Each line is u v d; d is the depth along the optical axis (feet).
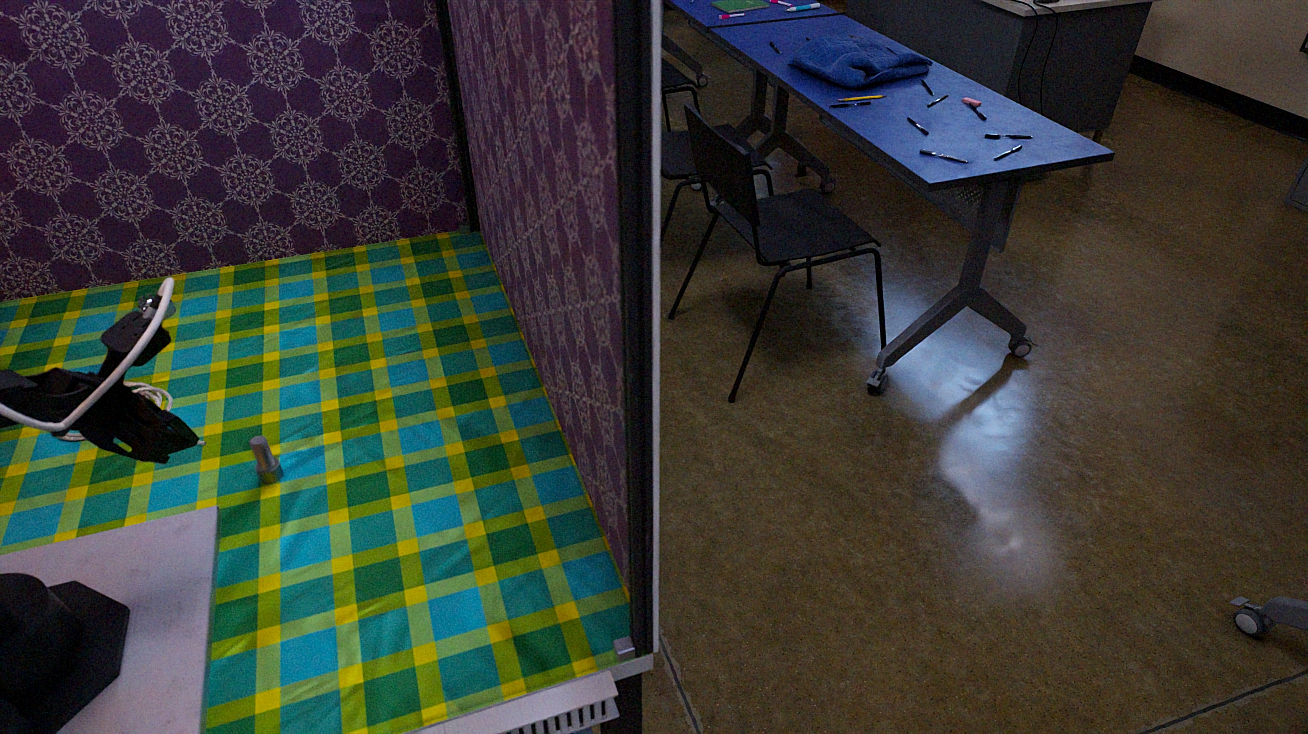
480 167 4.768
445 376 4.241
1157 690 6.082
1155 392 8.804
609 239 2.330
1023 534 7.250
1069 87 12.804
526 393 4.131
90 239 4.762
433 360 4.349
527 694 2.847
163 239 4.894
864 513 7.441
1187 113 15.153
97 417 2.808
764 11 11.525
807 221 8.747
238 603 3.140
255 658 2.954
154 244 4.893
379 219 5.262
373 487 3.618
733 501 7.557
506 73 3.328
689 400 8.701
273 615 3.097
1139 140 14.181
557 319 3.402
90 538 3.321
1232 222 11.821
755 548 7.122
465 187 5.264
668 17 20.347
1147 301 10.202
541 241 3.375
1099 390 8.830
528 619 3.079
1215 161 13.479
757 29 10.835
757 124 12.303
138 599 3.087
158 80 4.423
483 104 4.122
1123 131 14.500
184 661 2.882
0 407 2.432
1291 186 12.179
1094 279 10.613
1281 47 14.174
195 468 3.714
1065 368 9.135
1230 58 15.016
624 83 1.712
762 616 6.576
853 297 10.286
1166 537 7.227
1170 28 15.980
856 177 13.055
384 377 4.234
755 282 10.570
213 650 2.981
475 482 3.641
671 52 15.794
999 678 6.152
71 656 2.823
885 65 9.081
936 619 6.556
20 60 4.179
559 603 3.135
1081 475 7.824
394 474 3.681
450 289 4.904
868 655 6.300
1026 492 7.649
